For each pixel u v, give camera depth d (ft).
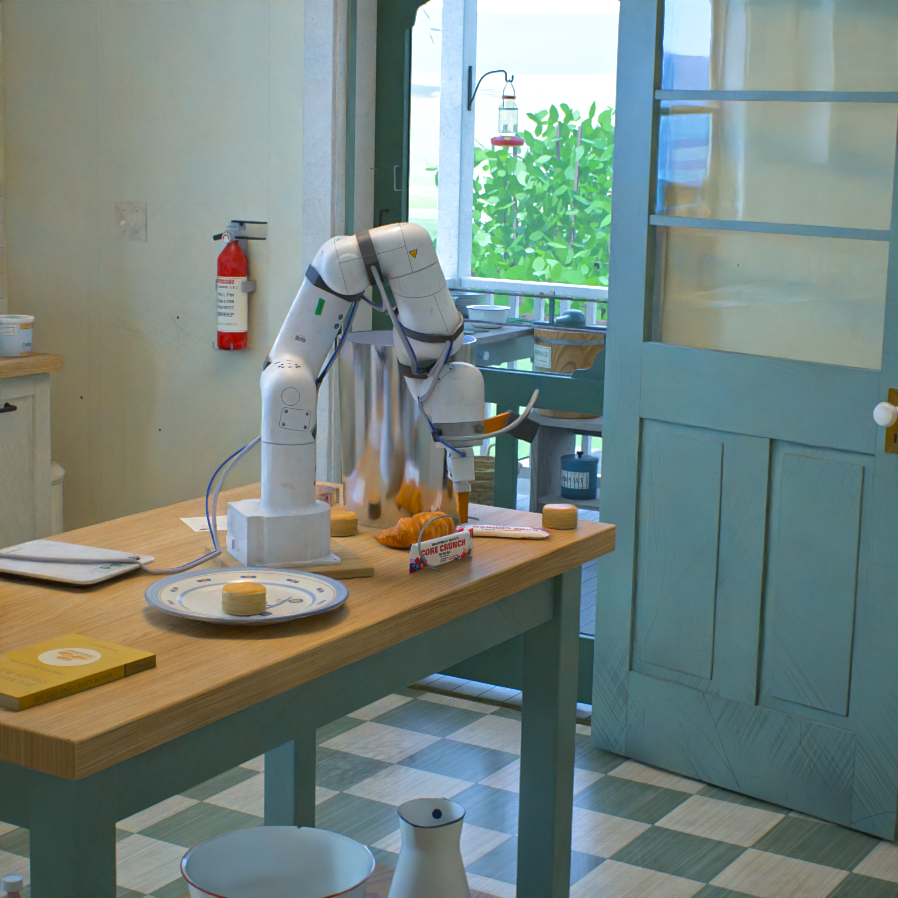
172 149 16.839
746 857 12.949
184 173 16.806
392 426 9.530
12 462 15.711
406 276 8.555
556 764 9.923
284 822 10.964
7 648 7.394
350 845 10.328
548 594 9.716
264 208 16.393
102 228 17.408
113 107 17.131
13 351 15.698
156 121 16.890
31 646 7.248
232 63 16.352
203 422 17.101
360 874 10.201
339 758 14.743
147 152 16.996
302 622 7.872
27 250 17.946
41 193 17.747
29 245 17.923
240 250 16.404
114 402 17.637
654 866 12.755
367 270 8.498
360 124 16.162
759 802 14.004
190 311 16.996
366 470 9.642
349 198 16.074
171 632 7.675
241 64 16.302
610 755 14.961
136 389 17.470
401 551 9.194
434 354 8.654
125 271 17.335
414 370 8.733
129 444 17.613
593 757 14.905
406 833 9.566
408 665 8.553
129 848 12.851
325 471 16.377
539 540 9.505
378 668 8.327
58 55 17.391
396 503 9.622
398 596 8.334
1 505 15.656
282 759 10.904
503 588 8.890
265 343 16.598
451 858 9.592
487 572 8.812
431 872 9.544
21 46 17.616
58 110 17.487
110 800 6.728
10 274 18.109
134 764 6.902
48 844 6.655
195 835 13.109
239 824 13.331
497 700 16.303
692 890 12.372
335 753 14.856
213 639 7.588
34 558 8.567
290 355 8.945
